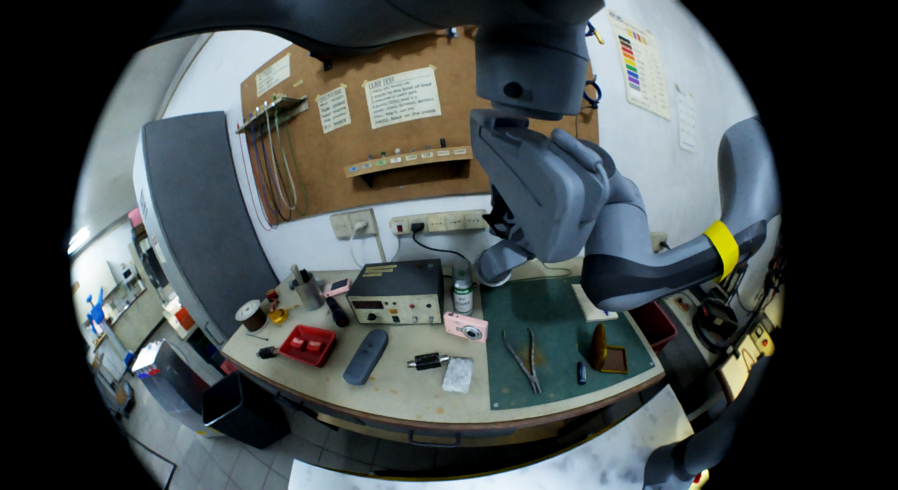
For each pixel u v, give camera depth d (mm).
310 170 585
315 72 405
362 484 248
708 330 255
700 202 362
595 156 78
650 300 127
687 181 357
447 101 448
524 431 603
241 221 670
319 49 74
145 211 245
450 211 626
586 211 96
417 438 661
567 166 101
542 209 126
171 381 343
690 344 338
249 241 721
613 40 204
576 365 305
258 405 672
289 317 562
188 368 559
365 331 495
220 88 382
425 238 689
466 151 452
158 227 261
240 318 457
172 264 343
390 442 803
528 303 496
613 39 201
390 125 498
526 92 91
